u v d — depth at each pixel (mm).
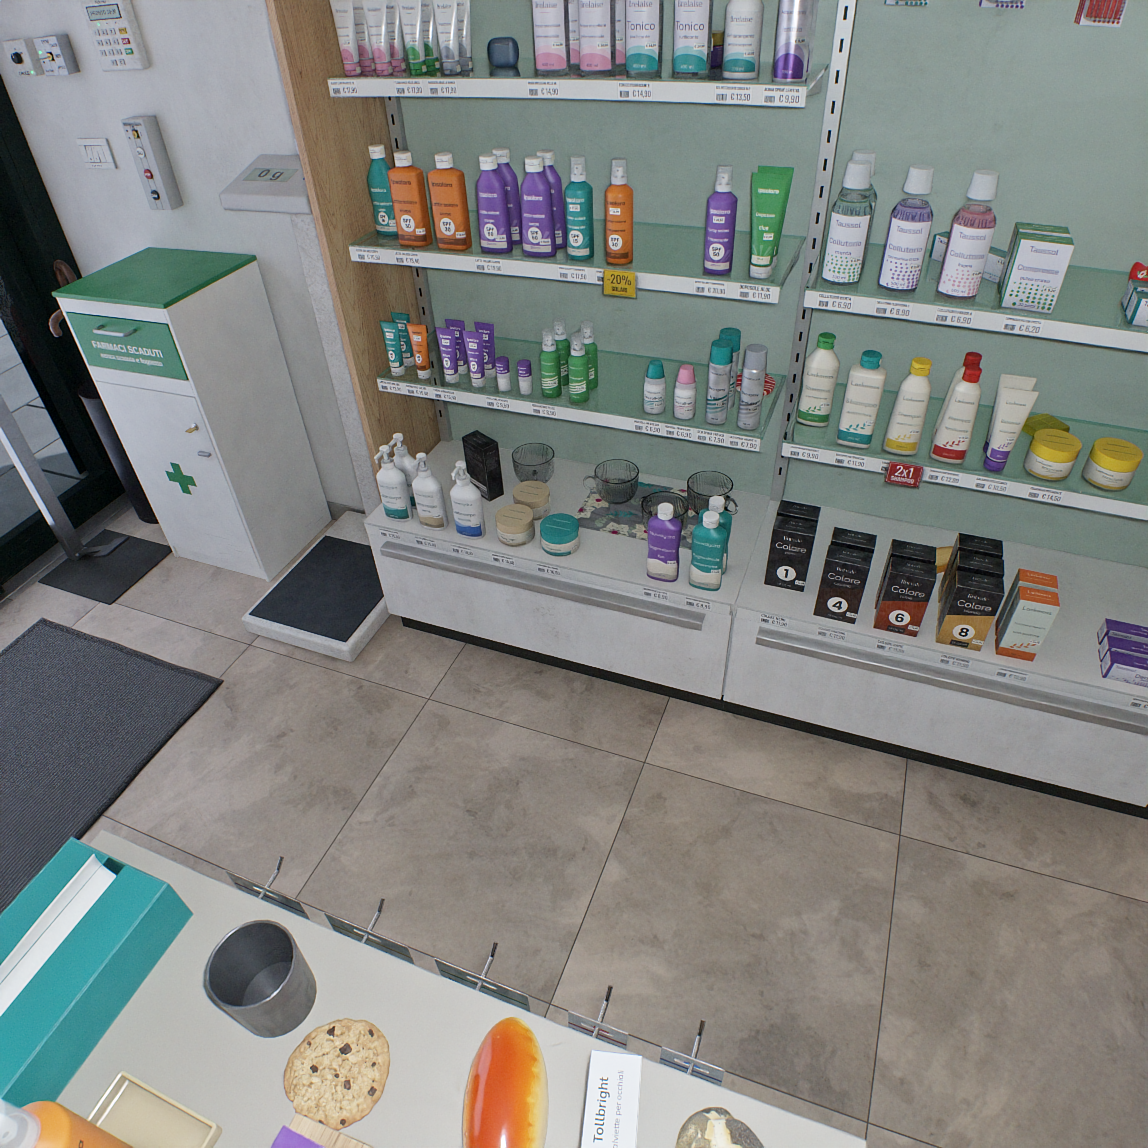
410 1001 643
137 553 2589
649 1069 597
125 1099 585
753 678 1811
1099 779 1617
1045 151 1315
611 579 1770
